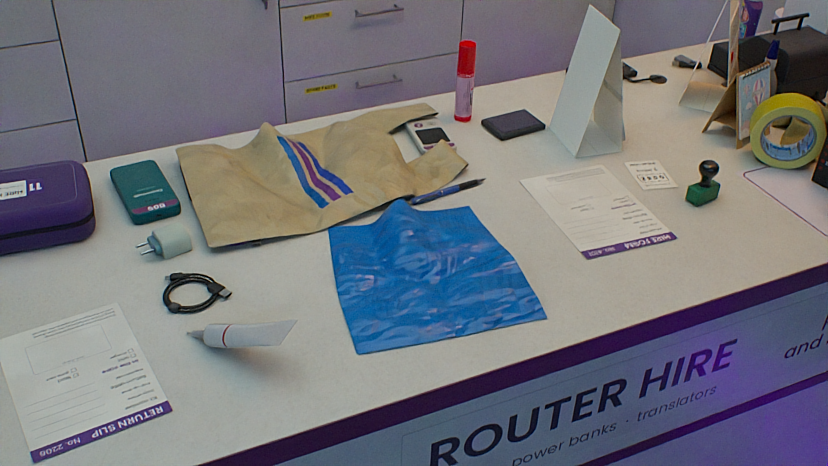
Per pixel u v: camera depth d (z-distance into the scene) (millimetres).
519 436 1220
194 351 1077
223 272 1198
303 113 2825
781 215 1346
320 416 1000
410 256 1206
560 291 1187
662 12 2913
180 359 1065
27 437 963
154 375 1042
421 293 1158
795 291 1260
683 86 1680
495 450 1214
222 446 962
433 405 1053
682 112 1597
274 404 1012
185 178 1333
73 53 2417
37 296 1148
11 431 970
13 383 1026
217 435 974
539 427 1229
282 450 984
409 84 2936
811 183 1420
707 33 2748
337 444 1018
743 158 1476
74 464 937
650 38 2996
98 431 972
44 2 2314
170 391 1023
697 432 1430
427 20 2831
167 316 1125
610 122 1491
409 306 1140
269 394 1024
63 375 1038
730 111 1555
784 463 1635
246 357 1071
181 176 1383
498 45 3002
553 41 3092
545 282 1201
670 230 1306
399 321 1120
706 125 1530
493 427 1183
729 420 1454
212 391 1025
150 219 1279
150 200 1295
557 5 3015
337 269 1202
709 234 1301
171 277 1171
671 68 1740
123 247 1235
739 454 1537
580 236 1286
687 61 1744
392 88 2916
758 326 1329
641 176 1421
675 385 1321
